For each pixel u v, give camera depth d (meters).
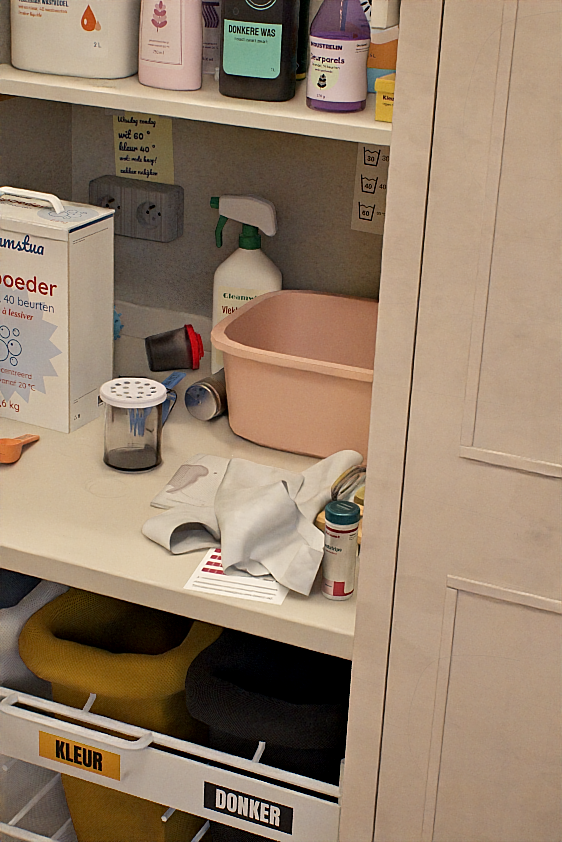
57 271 1.893
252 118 1.809
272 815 1.734
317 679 2.016
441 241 1.339
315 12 2.051
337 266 2.161
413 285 1.364
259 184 2.168
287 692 1.954
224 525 1.657
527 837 1.508
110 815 1.995
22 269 1.916
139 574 1.628
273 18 1.826
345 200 2.123
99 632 1.975
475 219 1.319
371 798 1.570
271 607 1.576
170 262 2.268
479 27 1.264
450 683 1.485
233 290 2.120
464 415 1.381
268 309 2.090
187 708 1.767
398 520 1.449
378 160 2.082
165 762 1.773
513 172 1.292
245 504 1.658
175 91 1.902
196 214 2.224
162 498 1.788
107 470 1.869
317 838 1.720
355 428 1.885
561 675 1.433
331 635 1.545
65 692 1.879
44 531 1.711
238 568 1.638
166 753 1.771
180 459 1.910
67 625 1.896
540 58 1.252
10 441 1.890
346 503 1.580
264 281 2.110
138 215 2.215
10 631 1.853
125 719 1.865
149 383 1.879
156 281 2.288
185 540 1.700
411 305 1.371
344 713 1.697
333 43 1.786
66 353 1.927
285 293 2.109
